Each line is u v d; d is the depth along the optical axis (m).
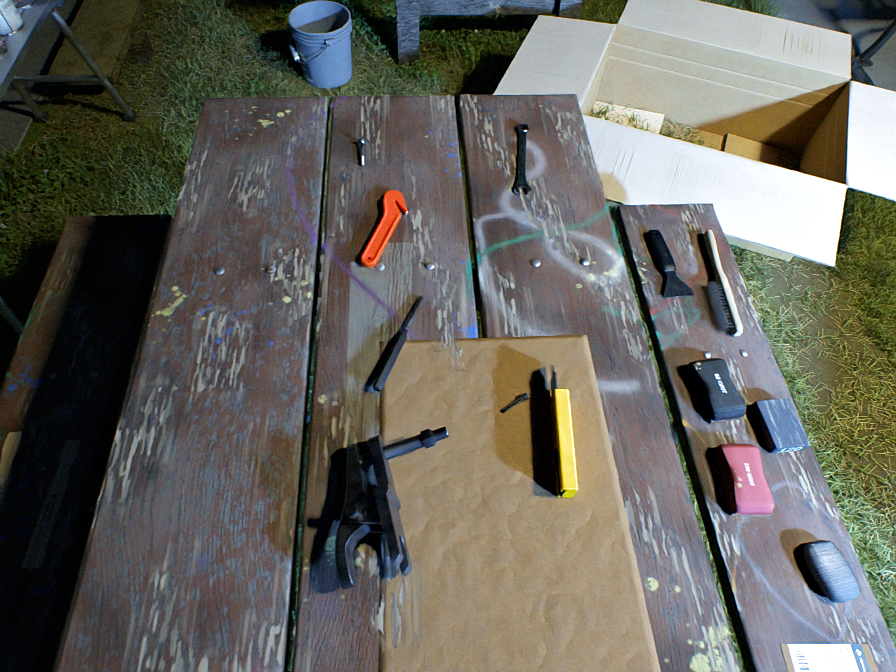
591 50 2.018
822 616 0.952
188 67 2.375
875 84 2.484
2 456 1.055
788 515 1.039
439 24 2.582
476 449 0.762
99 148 2.113
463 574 0.679
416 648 0.637
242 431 0.767
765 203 1.654
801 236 1.606
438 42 2.507
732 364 1.204
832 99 2.027
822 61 2.003
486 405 0.796
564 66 1.972
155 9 2.647
